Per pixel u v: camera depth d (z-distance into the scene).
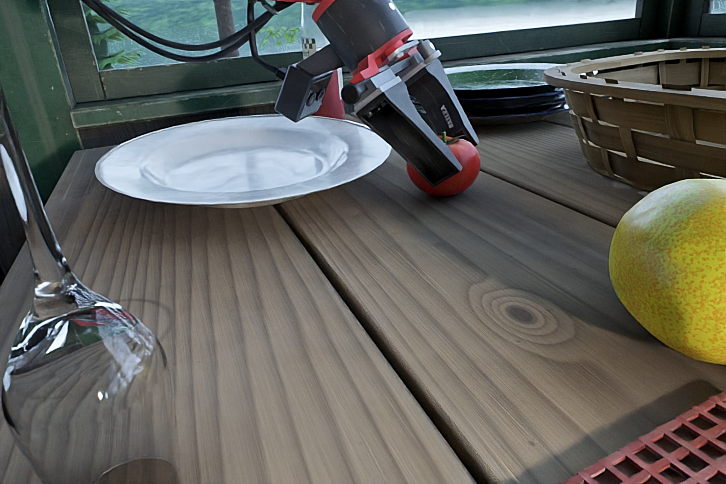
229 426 0.207
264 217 0.420
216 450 0.196
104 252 0.378
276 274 0.326
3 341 0.277
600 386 0.213
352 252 0.348
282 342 0.257
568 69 0.474
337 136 0.567
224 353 0.252
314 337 0.259
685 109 0.345
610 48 1.097
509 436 0.192
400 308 0.279
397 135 0.389
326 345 0.252
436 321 0.265
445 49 1.035
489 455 0.185
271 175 0.504
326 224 0.398
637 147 0.400
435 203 0.423
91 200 0.496
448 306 0.278
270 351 0.251
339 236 0.375
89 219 0.446
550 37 1.110
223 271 0.335
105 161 0.517
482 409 0.206
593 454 0.182
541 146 0.559
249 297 0.301
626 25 1.169
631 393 0.208
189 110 0.845
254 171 0.522
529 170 0.485
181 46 0.482
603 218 0.373
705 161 0.352
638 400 0.204
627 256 0.218
